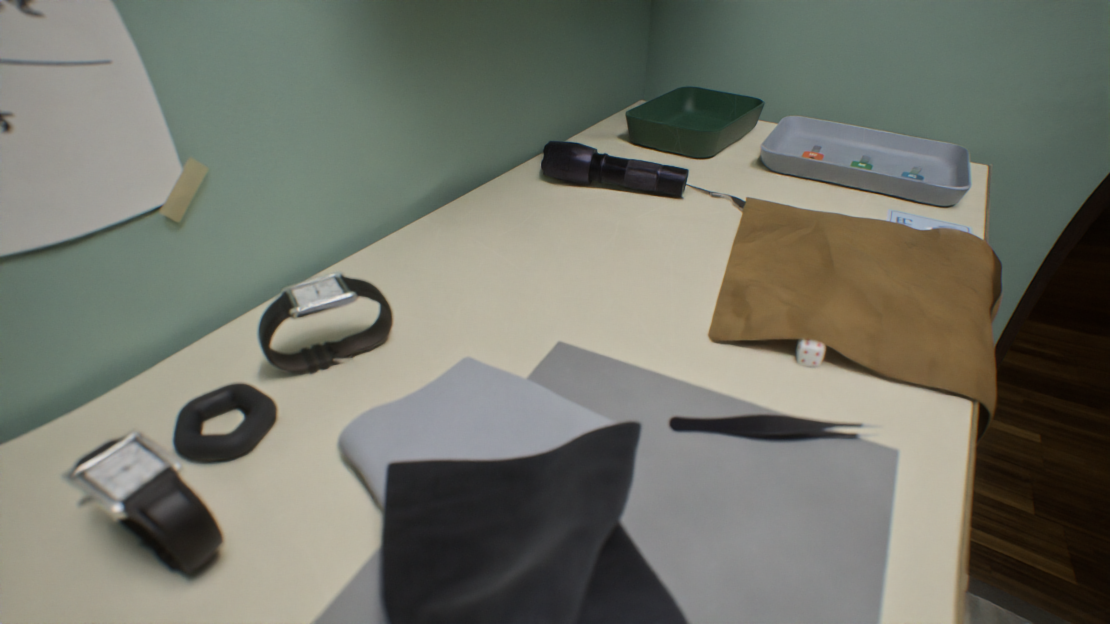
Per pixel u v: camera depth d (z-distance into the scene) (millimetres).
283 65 404
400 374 371
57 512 287
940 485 298
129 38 321
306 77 422
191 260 393
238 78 380
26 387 335
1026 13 630
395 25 474
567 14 669
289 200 444
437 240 516
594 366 372
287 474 307
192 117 363
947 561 263
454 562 242
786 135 722
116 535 275
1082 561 1217
